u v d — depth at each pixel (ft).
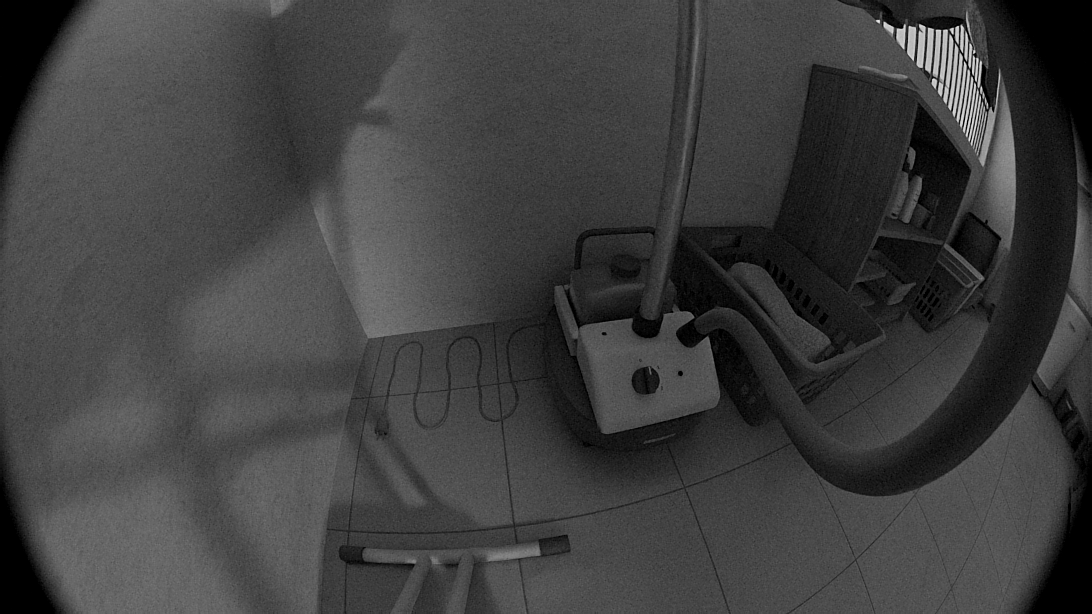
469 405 2.041
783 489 1.432
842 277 1.747
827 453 0.450
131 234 0.401
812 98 1.526
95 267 0.259
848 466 0.360
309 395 1.537
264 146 1.118
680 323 1.604
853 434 1.588
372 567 1.210
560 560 1.309
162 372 0.549
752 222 2.377
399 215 1.907
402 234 2.000
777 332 1.364
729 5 1.158
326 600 1.007
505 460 1.747
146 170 0.412
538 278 2.445
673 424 1.455
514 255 2.276
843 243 1.681
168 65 0.324
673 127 0.924
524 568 1.279
